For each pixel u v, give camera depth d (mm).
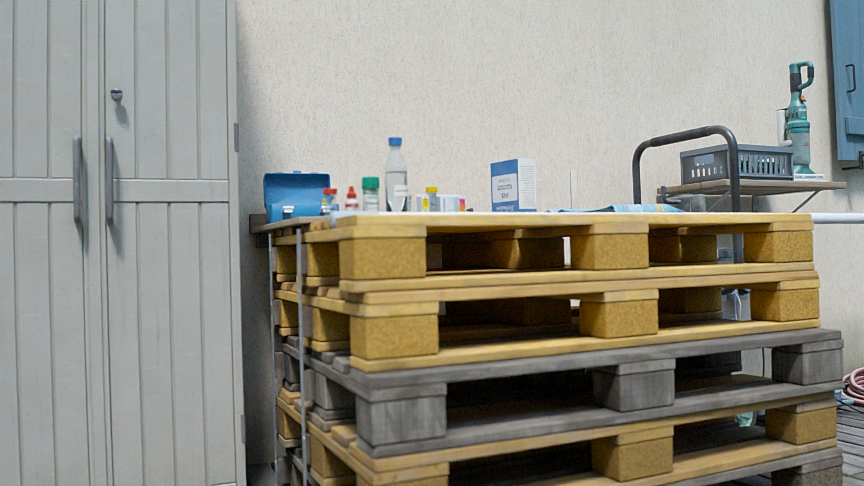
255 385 2282
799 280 1768
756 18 3187
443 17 2575
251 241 2289
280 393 1956
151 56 1755
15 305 1626
